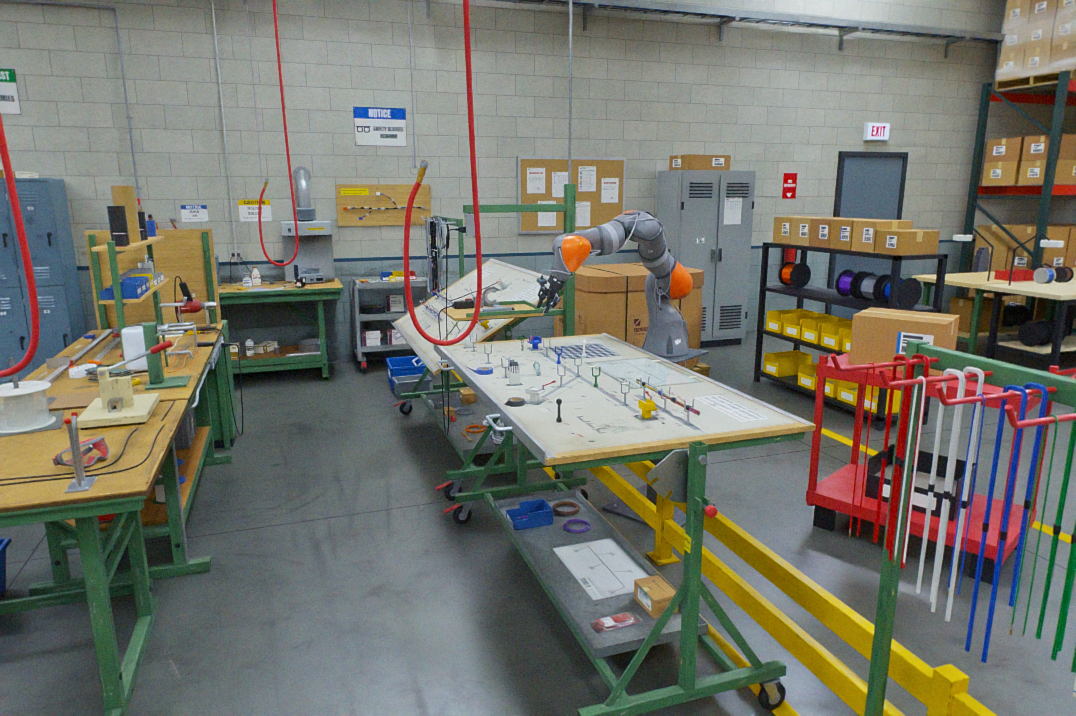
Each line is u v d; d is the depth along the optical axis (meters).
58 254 5.899
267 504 3.982
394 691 2.486
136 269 4.188
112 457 2.265
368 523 3.750
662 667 2.608
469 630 2.831
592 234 3.206
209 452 4.536
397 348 6.909
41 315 5.950
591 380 2.804
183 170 6.498
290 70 6.613
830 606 2.280
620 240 3.221
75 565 3.333
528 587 3.139
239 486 4.227
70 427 1.979
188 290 4.296
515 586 3.147
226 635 2.803
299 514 3.857
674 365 3.031
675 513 3.827
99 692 2.484
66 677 2.562
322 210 6.959
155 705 2.420
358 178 7.006
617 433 2.187
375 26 6.770
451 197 7.341
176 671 2.592
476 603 3.017
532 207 3.649
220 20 6.348
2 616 2.932
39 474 2.129
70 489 2.002
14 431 2.491
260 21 6.451
